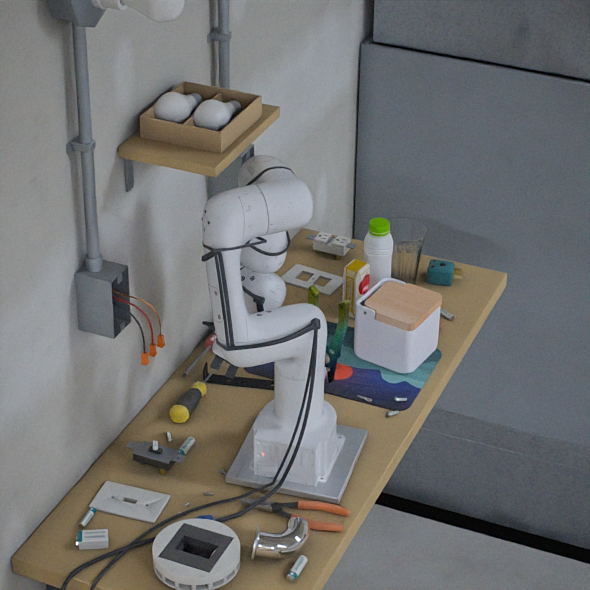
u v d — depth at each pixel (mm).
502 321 3456
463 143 3274
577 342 3401
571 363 3435
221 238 2255
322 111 3144
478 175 3297
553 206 3259
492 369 3532
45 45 2069
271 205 2273
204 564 2233
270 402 2497
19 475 2271
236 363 2326
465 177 3313
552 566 3623
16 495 2276
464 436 3660
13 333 2162
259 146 2867
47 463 2347
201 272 2743
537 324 3421
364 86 3304
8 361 2166
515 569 3613
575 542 3680
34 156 2108
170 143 2342
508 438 3610
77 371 2374
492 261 3389
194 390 2631
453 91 3223
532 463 3617
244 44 2696
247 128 2388
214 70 2602
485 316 2929
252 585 2253
